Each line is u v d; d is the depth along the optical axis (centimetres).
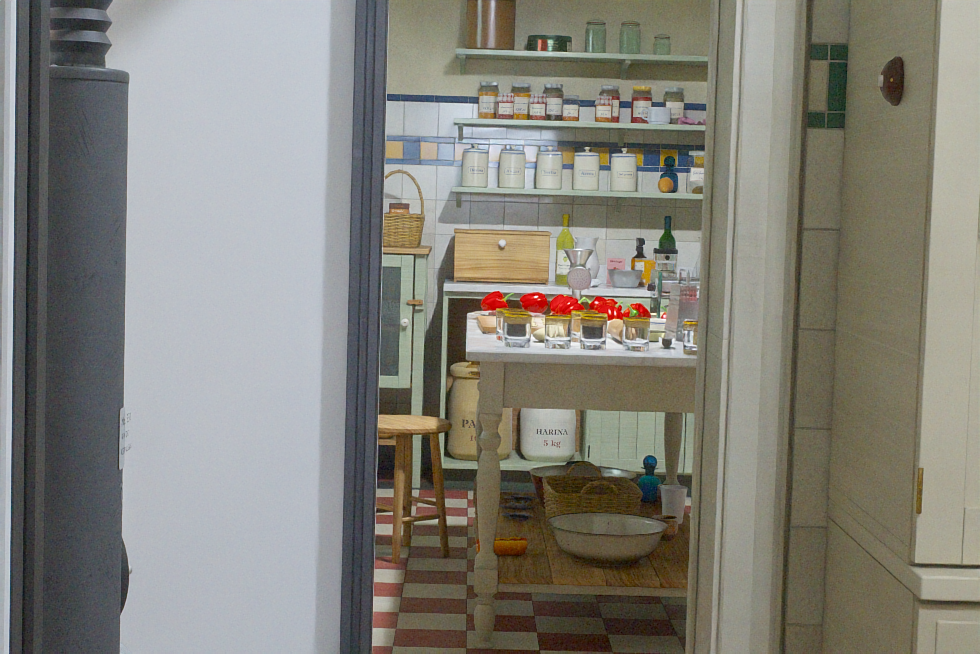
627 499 542.8
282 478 178.7
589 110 791.2
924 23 222.5
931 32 218.9
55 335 91.4
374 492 176.0
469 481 759.2
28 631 40.9
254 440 178.4
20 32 38.2
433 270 795.7
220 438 178.4
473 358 483.3
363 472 175.8
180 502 178.9
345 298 177.4
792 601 274.8
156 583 179.5
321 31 175.5
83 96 90.7
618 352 489.3
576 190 767.8
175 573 179.4
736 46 269.3
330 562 179.3
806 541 274.2
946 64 216.0
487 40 764.9
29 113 39.9
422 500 622.6
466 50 762.8
